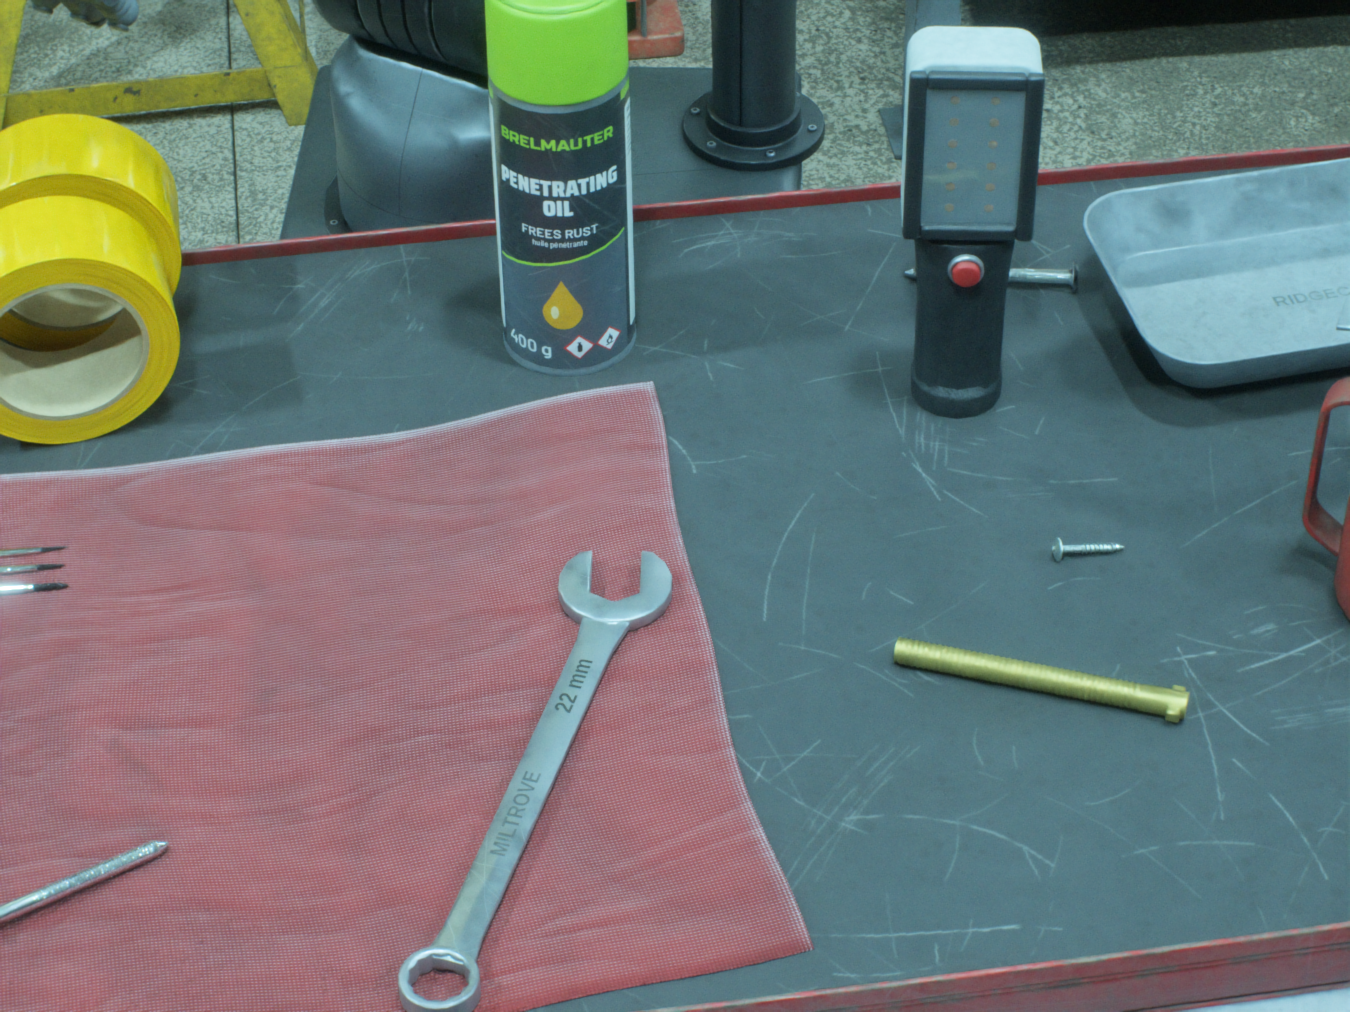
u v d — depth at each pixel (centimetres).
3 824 128.2
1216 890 124.9
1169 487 143.1
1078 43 342.7
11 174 144.6
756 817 128.1
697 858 126.5
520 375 149.7
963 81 134.1
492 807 128.8
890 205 159.5
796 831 127.7
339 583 138.9
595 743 131.4
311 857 126.8
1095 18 346.5
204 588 138.8
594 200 142.8
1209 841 126.9
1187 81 337.1
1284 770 129.8
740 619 137.0
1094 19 346.3
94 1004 121.0
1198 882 125.2
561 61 137.1
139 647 136.0
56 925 124.2
